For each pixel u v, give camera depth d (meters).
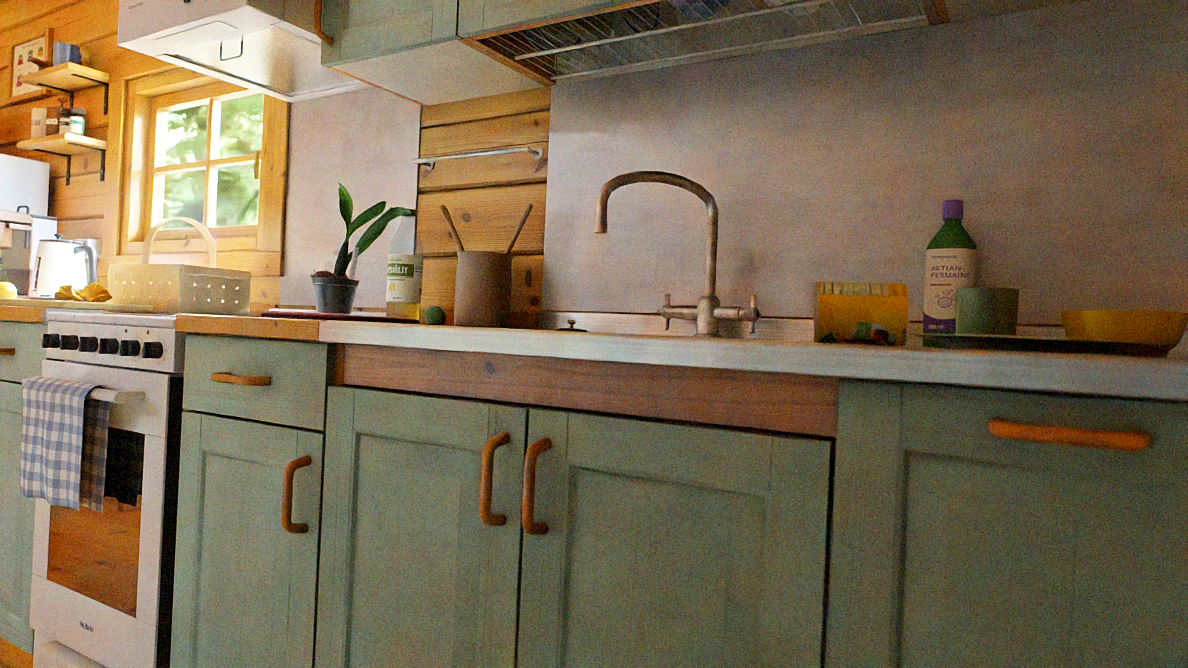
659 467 0.886
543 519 0.970
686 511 0.870
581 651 0.939
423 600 1.075
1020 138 1.207
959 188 1.251
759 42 1.408
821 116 1.373
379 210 1.585
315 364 1.208
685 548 0.867
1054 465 0.682
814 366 0.776
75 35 2.843
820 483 0.789
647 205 1.553
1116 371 0.643
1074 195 1.166
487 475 0.967
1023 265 1.199
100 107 2.731
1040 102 1.194
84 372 1.548
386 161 1.951
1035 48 1.199
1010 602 0.697
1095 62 1.157
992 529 0.706
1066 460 0.677
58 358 1.623
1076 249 1.163
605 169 1.608
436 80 1.686
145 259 2.026
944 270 1.171
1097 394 0.681
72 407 1.424
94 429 1.457
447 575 1.053
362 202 1.994
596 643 0.925
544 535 0.968
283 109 2.157
